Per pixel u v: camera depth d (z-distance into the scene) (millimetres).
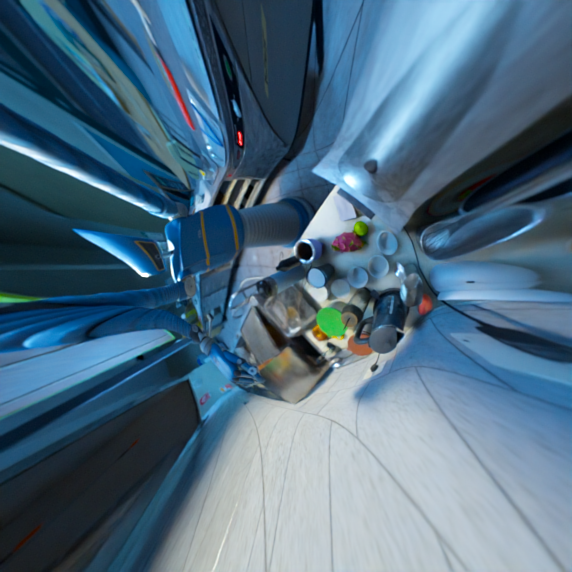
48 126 2800
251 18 688
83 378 1624
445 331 316
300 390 752
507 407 229
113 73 1625
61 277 2888
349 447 286
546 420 221
